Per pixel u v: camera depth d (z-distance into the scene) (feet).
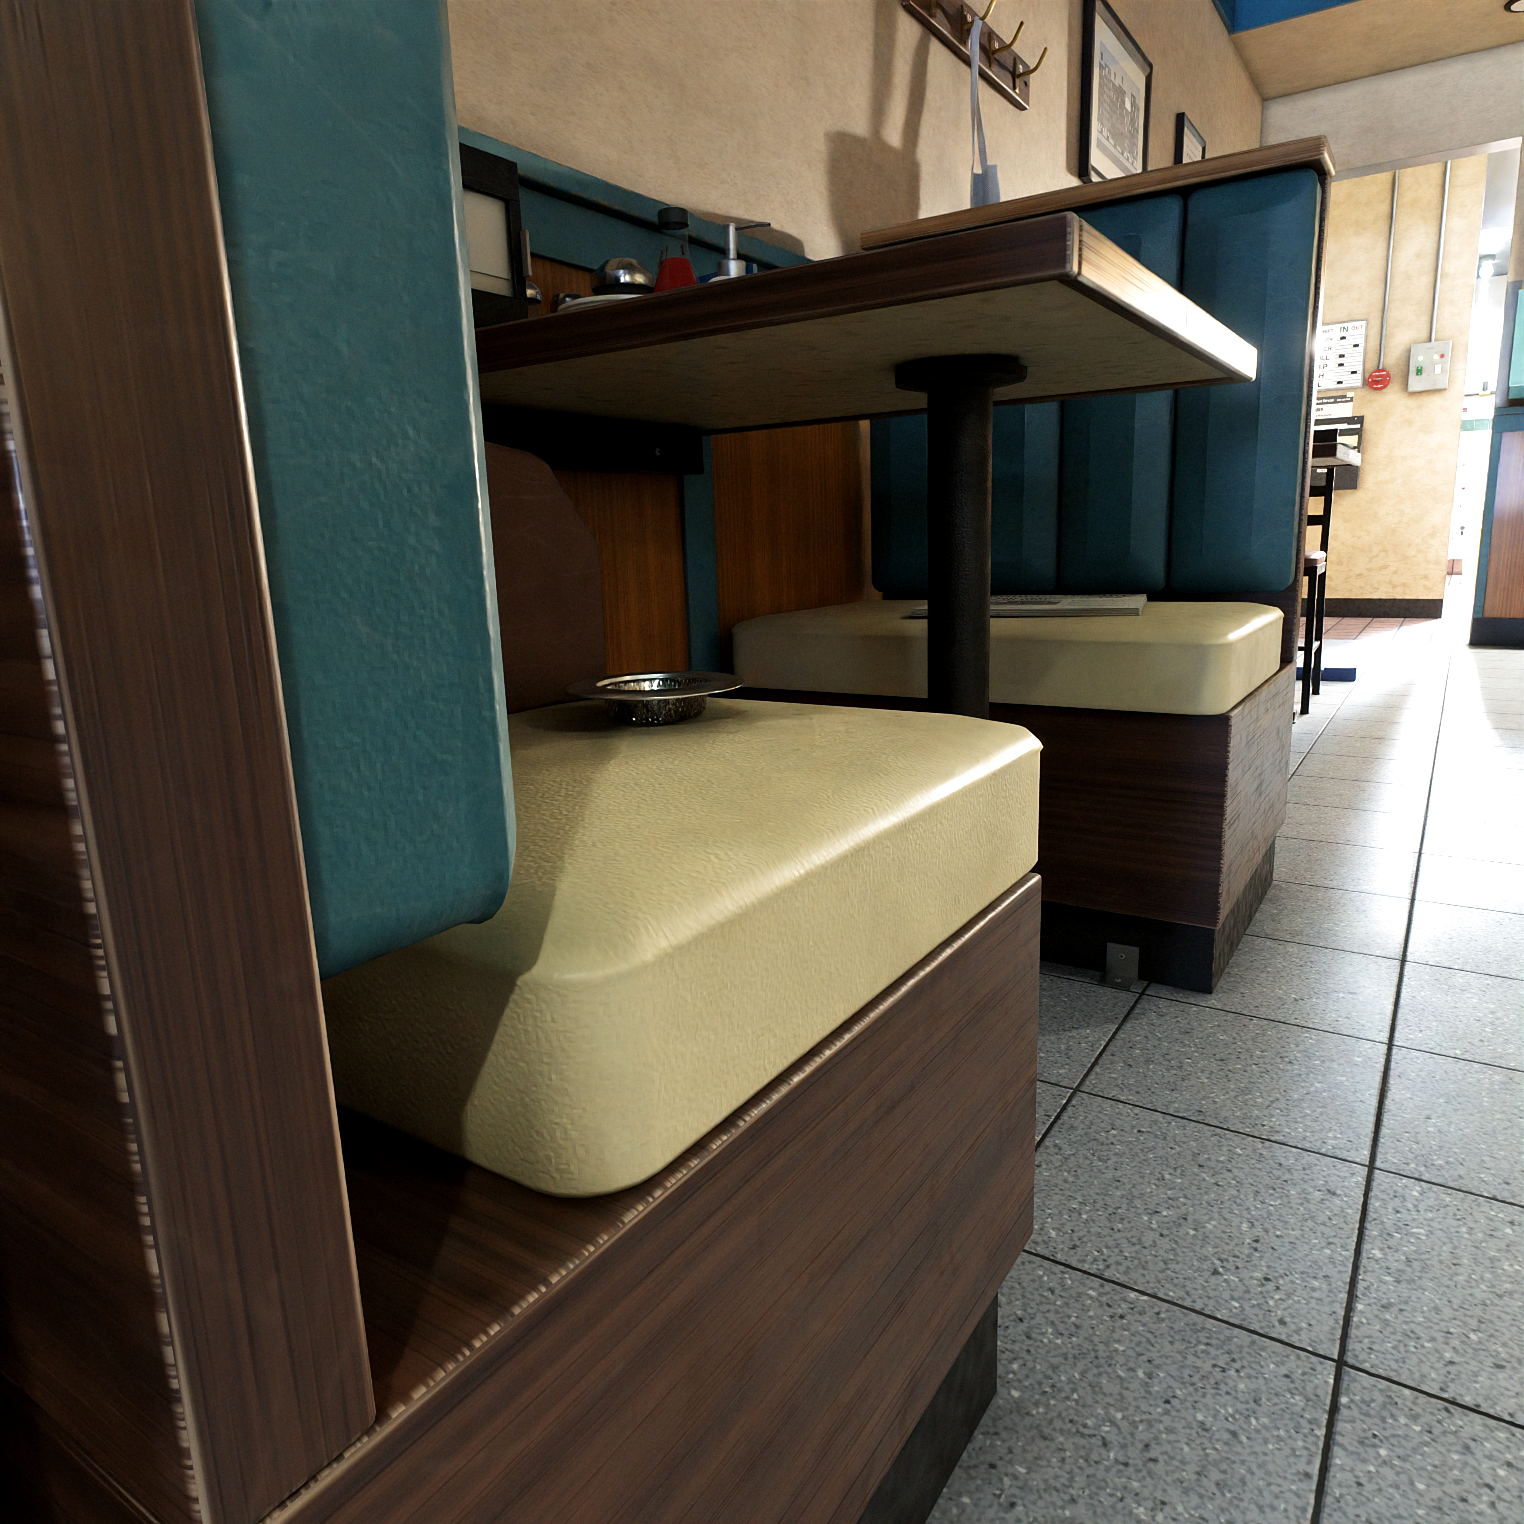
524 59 3.899
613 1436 1.120
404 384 0.813
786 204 5.402
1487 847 6.001
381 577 0.811
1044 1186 3.056
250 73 0.693
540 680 2.328
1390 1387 2.311
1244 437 4.887
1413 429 18.748
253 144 0.699
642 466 4.350
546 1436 1.030
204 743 0.687
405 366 0.812
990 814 1.930
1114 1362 2.406
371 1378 0.910
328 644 0.778
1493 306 30.554
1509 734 9.008
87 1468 0.843
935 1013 1.761
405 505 0.823
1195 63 11.963
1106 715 4.144
